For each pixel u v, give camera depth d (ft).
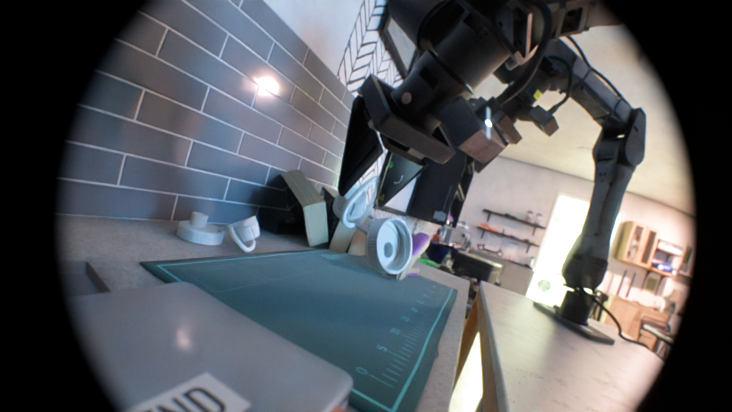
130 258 0.887
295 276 1.271
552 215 13.919
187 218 1.585
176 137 1.373
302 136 2.299
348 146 0.991
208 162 1.599
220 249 1.324
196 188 1.580
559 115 8.469
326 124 2.533
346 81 2.605
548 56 1.486
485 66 0.738
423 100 0.818
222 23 1.361
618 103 1.573
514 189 14.666
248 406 0.333
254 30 1.553
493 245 14.919
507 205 14.759
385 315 1.145
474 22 0.704
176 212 1.508
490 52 0.706
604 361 1.159
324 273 1.455
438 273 2.574
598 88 1.550
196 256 1.131
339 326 0.924
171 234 1.285
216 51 1.397
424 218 6.044
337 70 2.427
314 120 2.363
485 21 0.688
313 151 2.490
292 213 2.253
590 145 9.648
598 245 1.659
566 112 8.118
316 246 2.086
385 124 0.788
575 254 1.805
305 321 0.884
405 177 1.031
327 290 1.223
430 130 0.909
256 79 1.703
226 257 1.220
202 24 1.267
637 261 11.737
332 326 0.909
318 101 2.327
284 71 1.885
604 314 11.950
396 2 0.821
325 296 1.147
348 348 0.804
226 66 1.486
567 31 0.737
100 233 0.976
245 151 1.823
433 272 2.544
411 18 0.794
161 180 1.372
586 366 1.041
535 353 1.050
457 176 5.841
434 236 10.147
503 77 1.538
